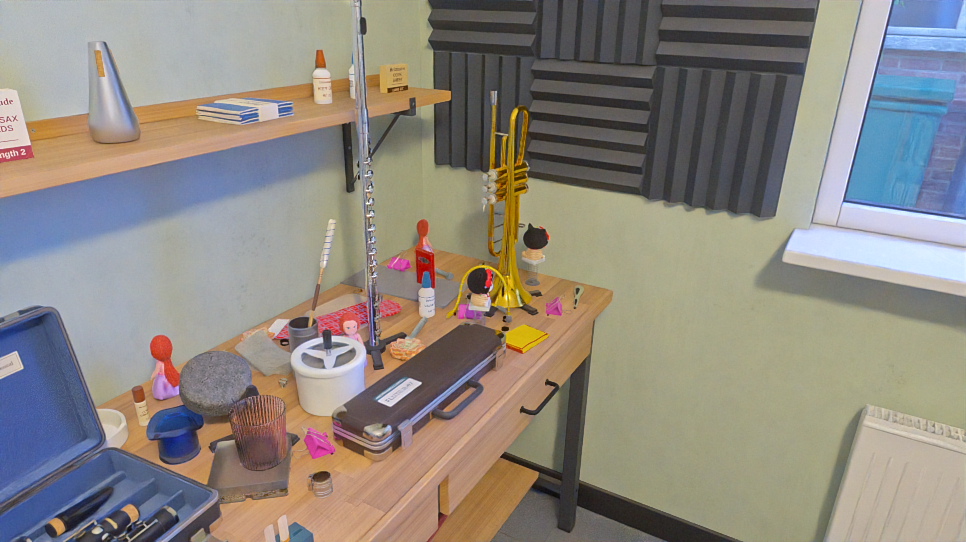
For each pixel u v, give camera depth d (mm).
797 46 1305
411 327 1441
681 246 1580
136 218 1152
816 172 1379
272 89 1340
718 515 1785
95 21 1021
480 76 1679
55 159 873
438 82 1725
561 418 1942
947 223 1340
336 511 927
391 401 1078
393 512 927
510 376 1264
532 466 2047
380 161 1712
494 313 1512
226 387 1046
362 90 1134
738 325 1576
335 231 1617
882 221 1397
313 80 1334
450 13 1652
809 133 1361
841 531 1522
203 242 1285
